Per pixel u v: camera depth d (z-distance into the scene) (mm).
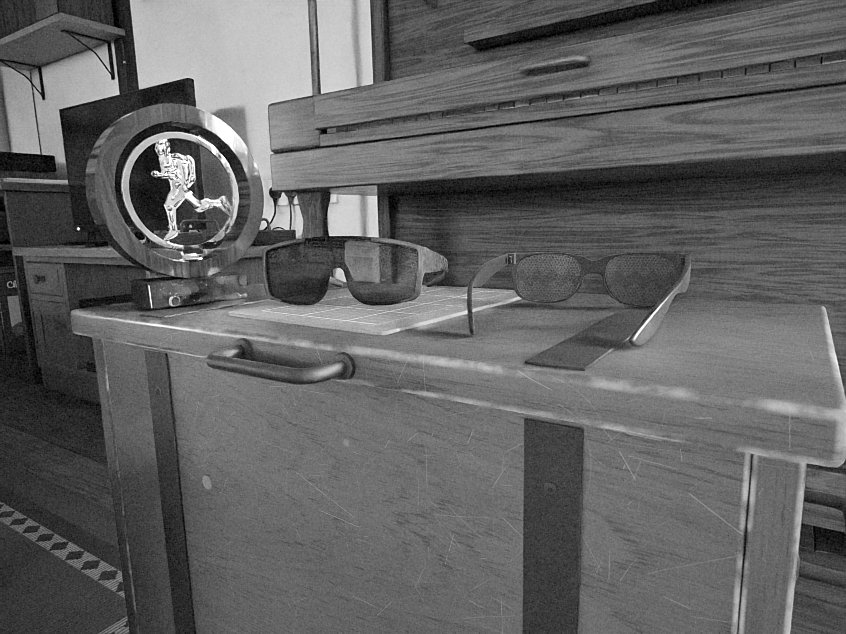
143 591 574
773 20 597
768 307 458
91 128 1928
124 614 823
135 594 584
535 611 319
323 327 414
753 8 896
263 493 441
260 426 430
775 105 622
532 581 317
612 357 307
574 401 276
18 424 1657
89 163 493
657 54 662
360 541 390
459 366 309
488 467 323
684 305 478
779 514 245
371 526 382
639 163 708
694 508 264
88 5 2131
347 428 380
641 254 461
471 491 332
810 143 611
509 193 1171
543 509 306
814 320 398
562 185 1076
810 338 342
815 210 893
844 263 884
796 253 916
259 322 444
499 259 481
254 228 590
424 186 1004
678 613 276
